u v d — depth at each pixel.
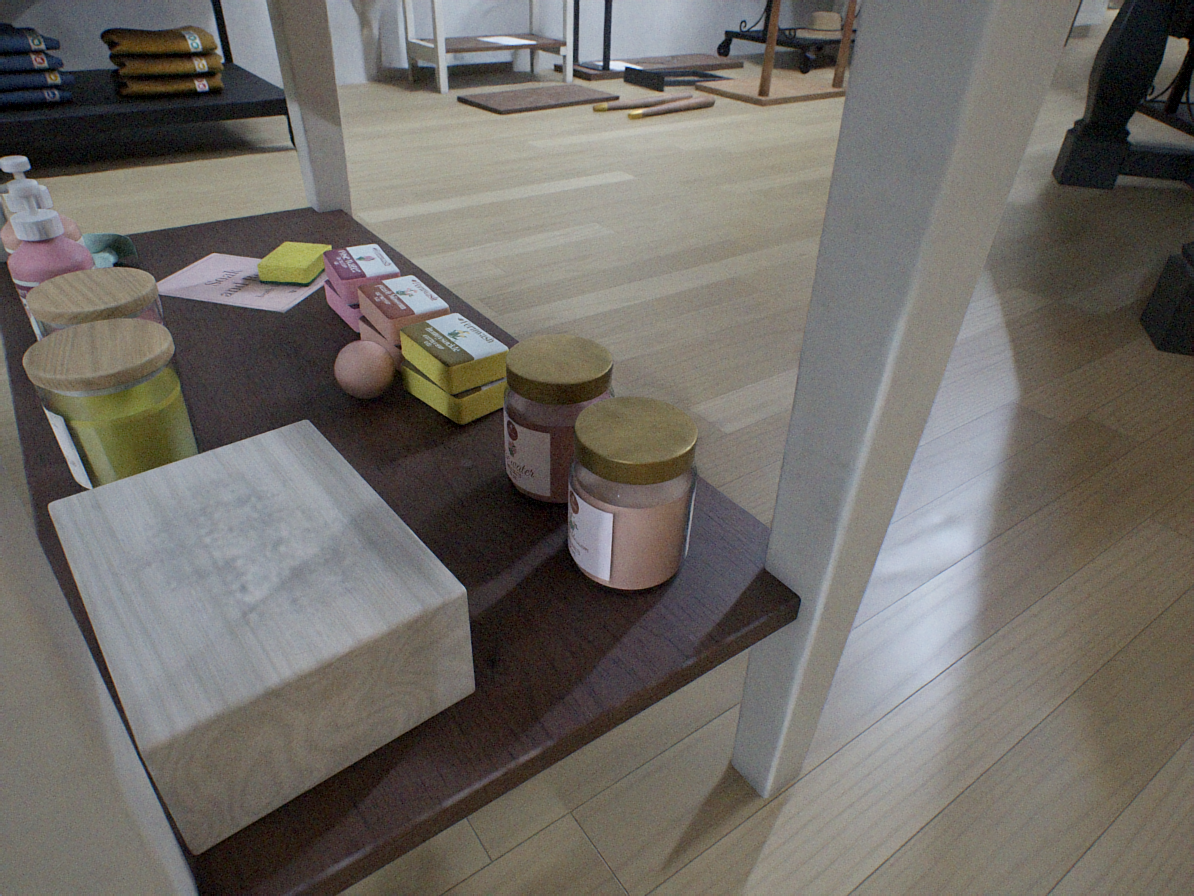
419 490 0.577
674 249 1.654
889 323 0.374
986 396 1.168
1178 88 2.400
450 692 0.412
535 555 0.522
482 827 0.591
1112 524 0.921
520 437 0.538
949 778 0.637
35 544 0.227
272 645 0.349
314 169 1.069
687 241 1.699
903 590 0.818
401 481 0.585
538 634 0.464
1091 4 5.234
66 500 0.429
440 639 0.387
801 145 2.485
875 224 0.362
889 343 0.378
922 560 0.858
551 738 0.406
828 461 0.437
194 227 1.034
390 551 0.403
